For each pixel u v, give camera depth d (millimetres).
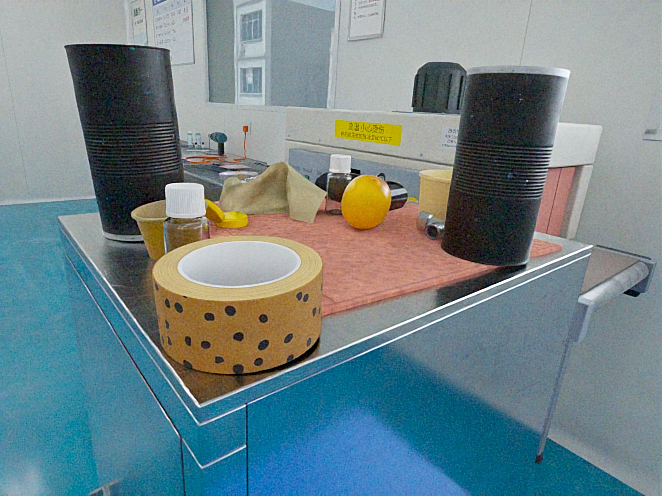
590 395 1443
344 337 297
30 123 4222
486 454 528
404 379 349
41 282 2553
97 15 4327
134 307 322
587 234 1369
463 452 477
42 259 2907
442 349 376
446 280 410
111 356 399
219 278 320
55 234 3441
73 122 4453
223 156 2976
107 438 516
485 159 426
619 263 1054
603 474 1395
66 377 1709
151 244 409
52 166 4442
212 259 311
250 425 249
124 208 453
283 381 257
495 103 409
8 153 4177
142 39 4270
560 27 1333
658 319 1256
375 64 1948
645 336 1289
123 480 469
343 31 2073
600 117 1288
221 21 3351
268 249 317
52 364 1786
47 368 1758
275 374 252
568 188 1186
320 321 289
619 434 1391
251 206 624
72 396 1603
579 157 1128
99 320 420
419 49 1751
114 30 4458
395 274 409
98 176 448
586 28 1279
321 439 298
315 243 489
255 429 253
